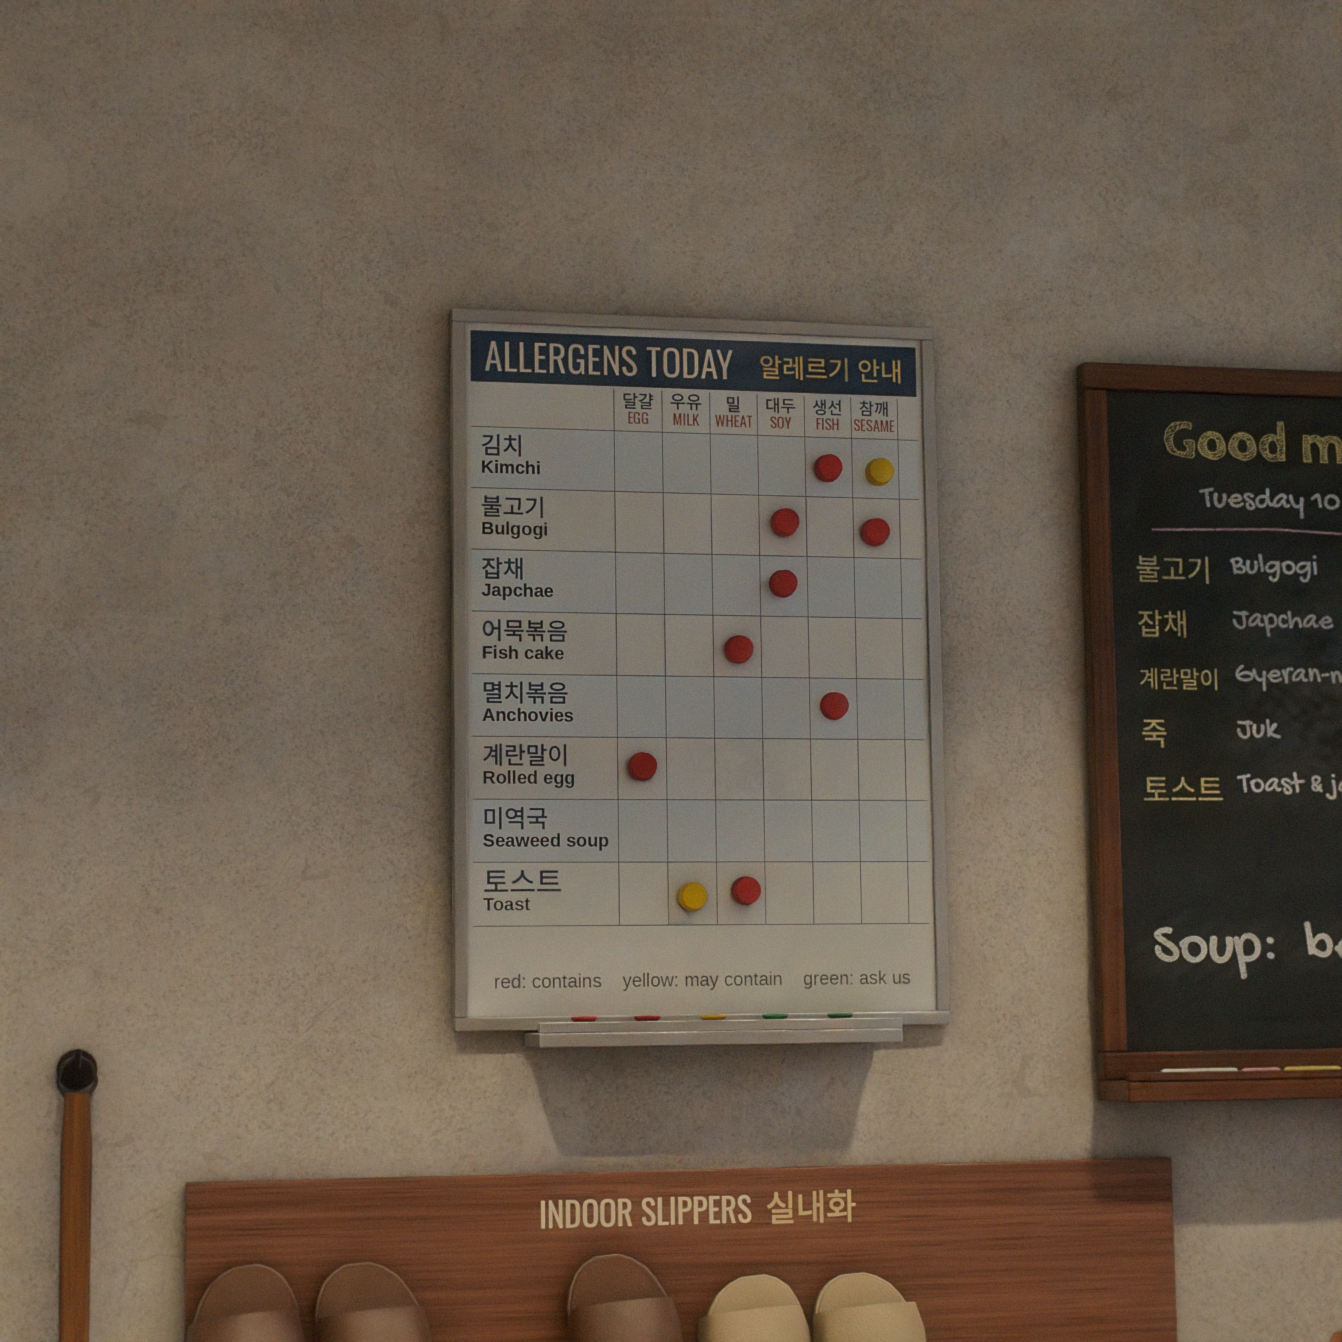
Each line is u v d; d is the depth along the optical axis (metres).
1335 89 2.755
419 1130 2.444
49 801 2.410
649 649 2.525
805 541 2.569
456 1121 2.452
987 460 2.631
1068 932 2.593
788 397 2.582
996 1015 2.569
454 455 2.505
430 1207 2.423
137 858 2.421
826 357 2.594
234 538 2.471
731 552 2.552
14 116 2.474
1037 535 2.633
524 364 2.532
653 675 2.523
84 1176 2.352
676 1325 2.409
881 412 2.599
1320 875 2.636
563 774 2.495
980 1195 2.529
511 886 2.473
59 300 2.463
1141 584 2.632
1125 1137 2.581
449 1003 2.463
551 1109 2.471
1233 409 2.674
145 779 2.430
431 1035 2.456
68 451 2.449
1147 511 2.642
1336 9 2.766
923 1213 2.516
